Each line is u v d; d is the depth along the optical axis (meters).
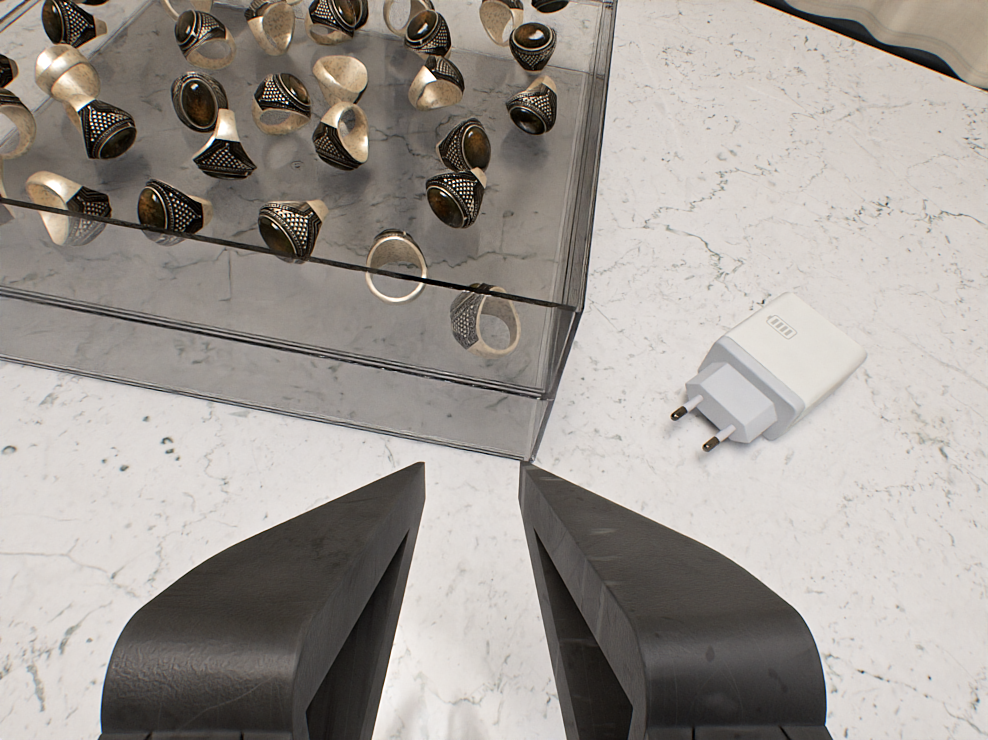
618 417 0.302
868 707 0.239
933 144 0.466
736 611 0.072
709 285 0.359
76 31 0.323
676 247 0.375
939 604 0.265
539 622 0.245
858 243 0.393
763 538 0.274
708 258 0.372
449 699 0.226
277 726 0.066
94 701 0.215
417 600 0.245
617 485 0.281
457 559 0.255
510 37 0.347
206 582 0.078
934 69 0.577
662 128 0.443
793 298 0.318
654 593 0.077
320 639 0.074
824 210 0.409
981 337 0.357
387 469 0.275
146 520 0.252
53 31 0.320
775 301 0.316
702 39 0.522
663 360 0.325
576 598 0.095
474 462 0.281
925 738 0.235
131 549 0.245
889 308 0.363
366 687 0.102
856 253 0.388
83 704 0.215
